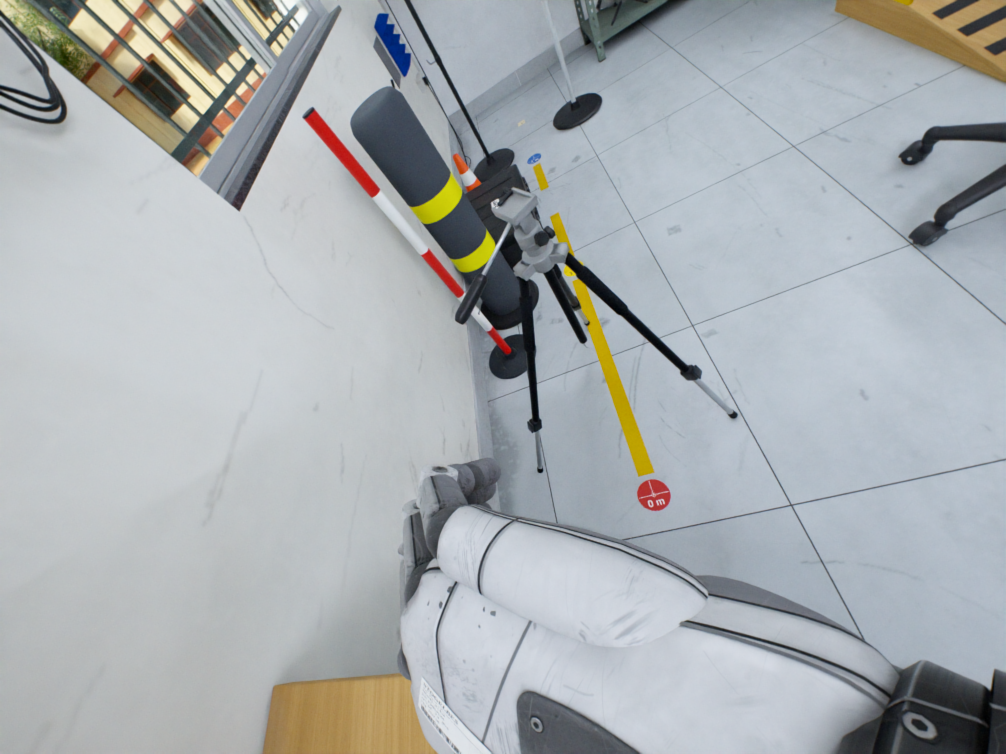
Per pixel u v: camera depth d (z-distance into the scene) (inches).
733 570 35.05
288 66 47.79
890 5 52.74
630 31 91.30
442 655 3.49
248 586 19.49
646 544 39.46
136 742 13.98
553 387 54.08
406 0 65.44
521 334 61.18
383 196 36.21
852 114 51.29
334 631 22.93
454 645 3.39
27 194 16.72
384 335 39.62
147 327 19.42
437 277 59.10
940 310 36.50
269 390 24.77
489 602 3.43
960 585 28.04
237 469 21.10
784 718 2.15
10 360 14.51
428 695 3.77
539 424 41.04
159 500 17.35
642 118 73.06
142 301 19.63
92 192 19.19
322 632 22.22
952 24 47.14
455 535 3.66
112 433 16.64
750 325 44.79
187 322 21.41
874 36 55.60
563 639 3.01
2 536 12.86
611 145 73.74
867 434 34.90
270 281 28.08
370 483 30.19
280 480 23.24
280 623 20.27
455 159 78.48
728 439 40.33
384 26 75.61
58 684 12.82
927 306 37.17
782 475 36.61
